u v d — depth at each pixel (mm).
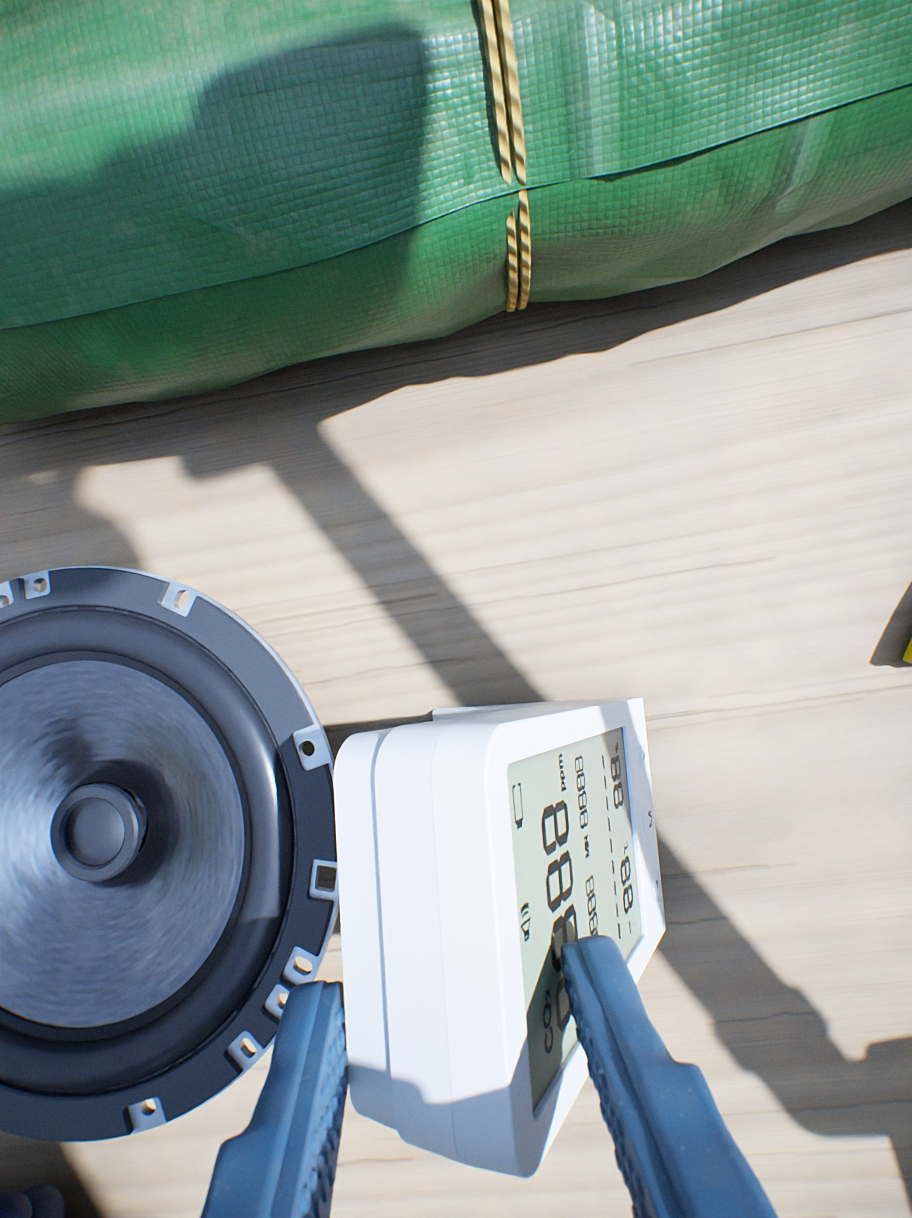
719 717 231
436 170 168
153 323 187
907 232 239
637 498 242
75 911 201
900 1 150
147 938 192
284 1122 97
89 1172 244
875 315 238
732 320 244
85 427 275
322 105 157
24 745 203
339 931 241
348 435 260
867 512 231
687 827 229
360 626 251
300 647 254
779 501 236
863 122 167
